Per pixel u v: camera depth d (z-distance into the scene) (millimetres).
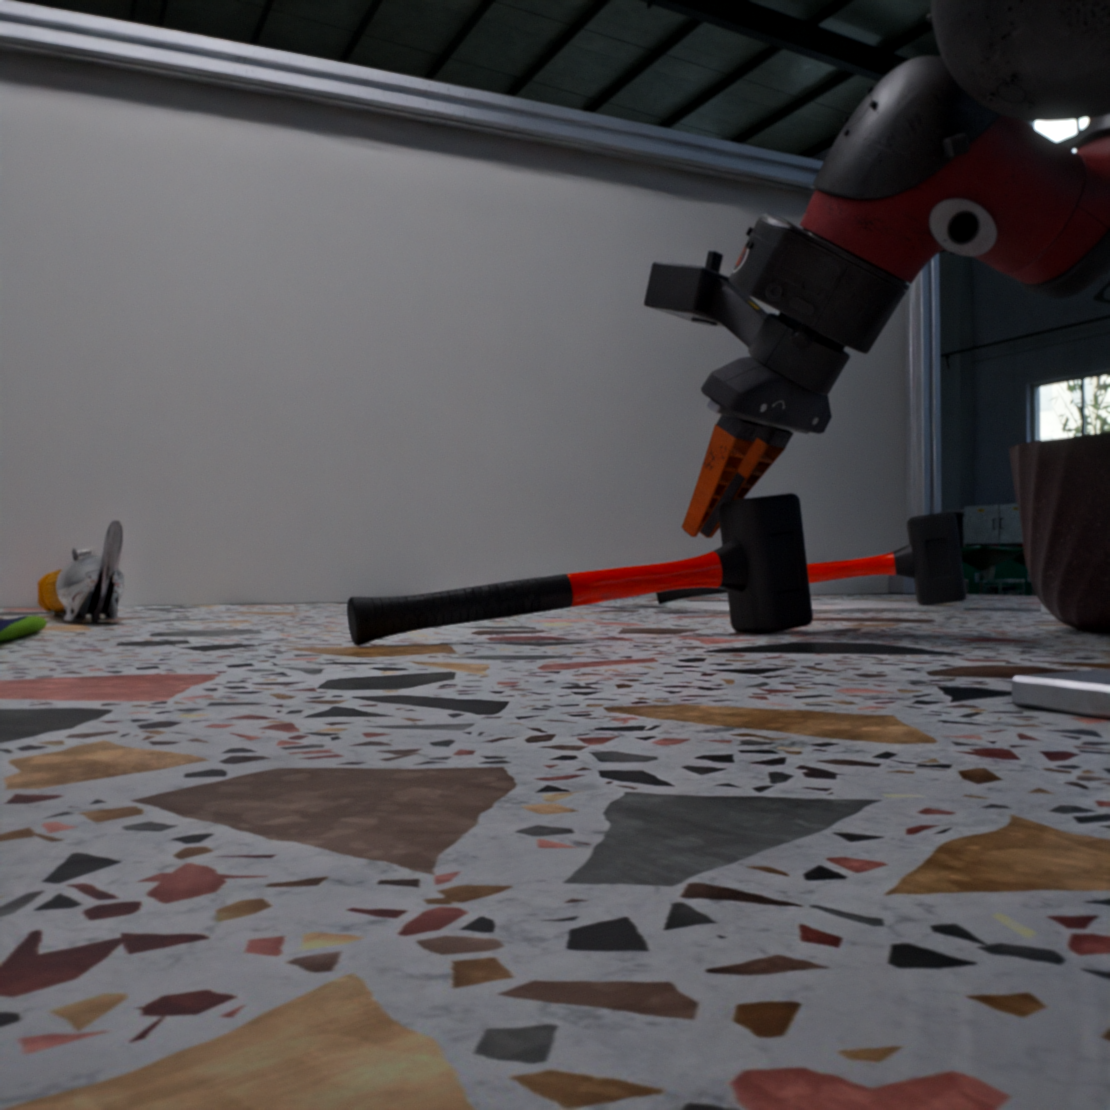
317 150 1335
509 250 1449
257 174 1303
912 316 1743
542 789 230
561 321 1482
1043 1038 107
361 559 1358
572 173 1491
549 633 749
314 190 1333
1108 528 694
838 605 1138
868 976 124
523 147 1459
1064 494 713
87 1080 98
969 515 15302
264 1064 102
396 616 633
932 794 223
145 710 353
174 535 1259
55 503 1203
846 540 1699
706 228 1587
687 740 293
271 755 270
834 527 1689
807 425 757
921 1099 95
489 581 1433
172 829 194
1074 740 289
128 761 261
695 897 155
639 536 1534
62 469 1207
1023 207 655
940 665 506
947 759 263
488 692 404
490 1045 107
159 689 412
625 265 1527
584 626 833
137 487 1242
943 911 147
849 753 272
